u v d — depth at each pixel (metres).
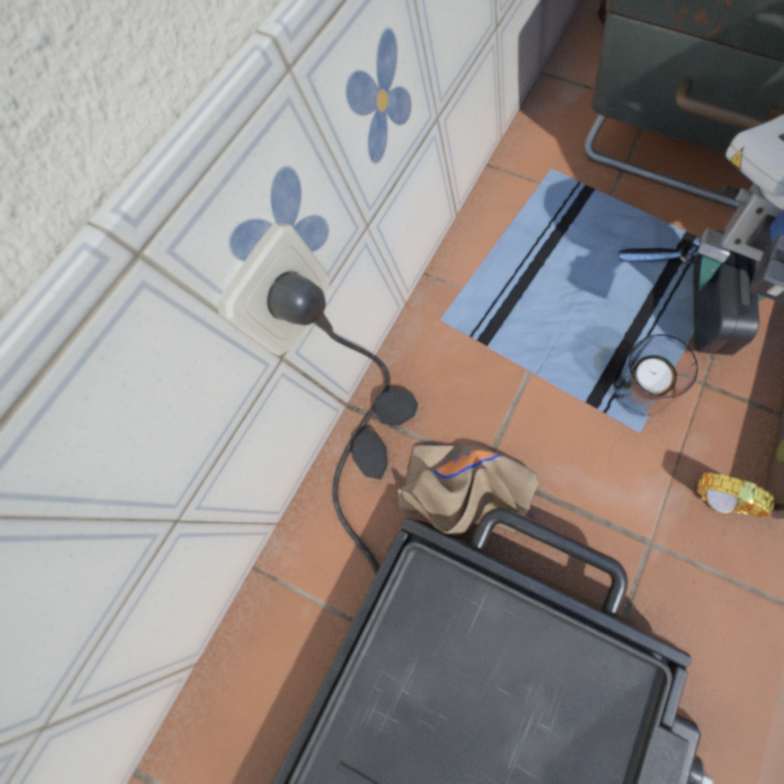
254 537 0.447
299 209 0.327
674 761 0.349
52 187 0.202
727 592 0.453
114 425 0.259
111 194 0.225
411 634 0.388
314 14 0.274
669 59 0.460
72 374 0.227
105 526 0.280
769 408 0.511
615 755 0.359
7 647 0.252
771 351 0.533
